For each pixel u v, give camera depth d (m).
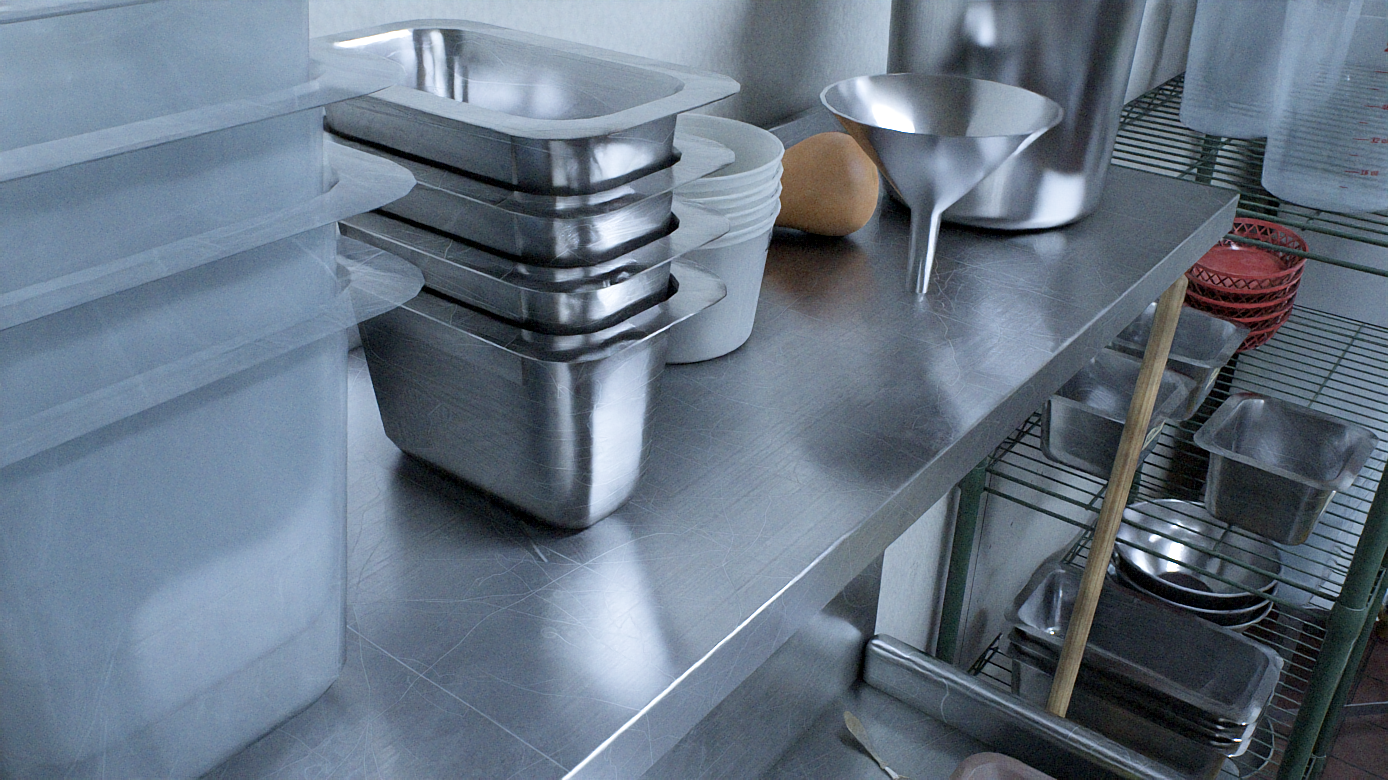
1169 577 1.838
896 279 0.735
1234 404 1.404
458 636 0.435
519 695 0.410
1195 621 1.599
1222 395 2.776
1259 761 2.025
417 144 0.431
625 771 0.407
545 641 0.434
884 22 1.002
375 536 0.488
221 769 0.377
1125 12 0.749
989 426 0.600
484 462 0.491
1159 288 0.789
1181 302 1.268
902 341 0.659
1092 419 1.399
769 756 1.209
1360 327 1.851
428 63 0.508
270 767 0.378
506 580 0.465
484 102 0.508
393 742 0.389
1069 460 1.445
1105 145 0.799
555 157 0.400
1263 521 1.323
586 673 0.420
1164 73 1.673
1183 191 0.896
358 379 0.604
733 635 0.442
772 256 0.762
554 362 0.410
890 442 0.564
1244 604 1.715
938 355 0.645
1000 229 0.806
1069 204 0.801
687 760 1.061
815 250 0.773
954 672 1.273
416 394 0.500
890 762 1.232
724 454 0.551
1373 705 2.399
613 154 0.410
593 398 0.449
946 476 0.572
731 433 0.567
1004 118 0.700
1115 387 1.517
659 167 0.435
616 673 0.420
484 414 0.475
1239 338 1.562
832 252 0.771
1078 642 1.409
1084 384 1.537
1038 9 0.729
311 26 0.568
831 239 0.791
